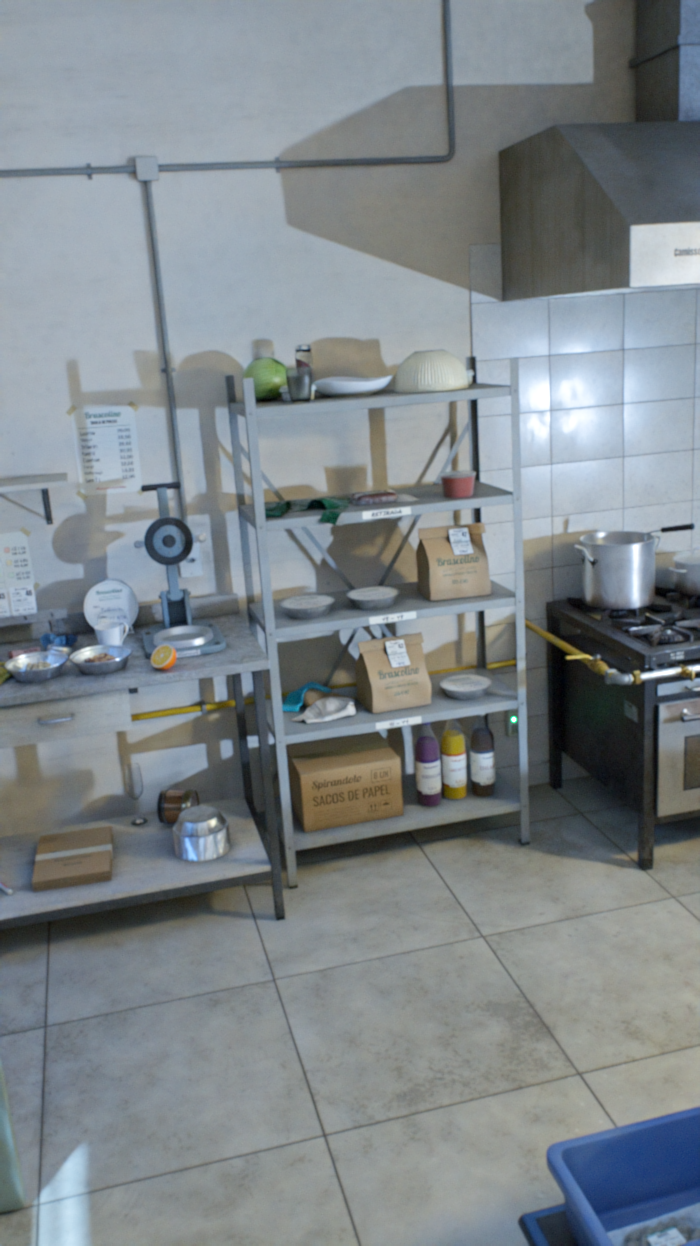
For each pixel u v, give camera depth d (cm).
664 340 396.3
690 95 343.9
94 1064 280.7
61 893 330.0
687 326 397.2
